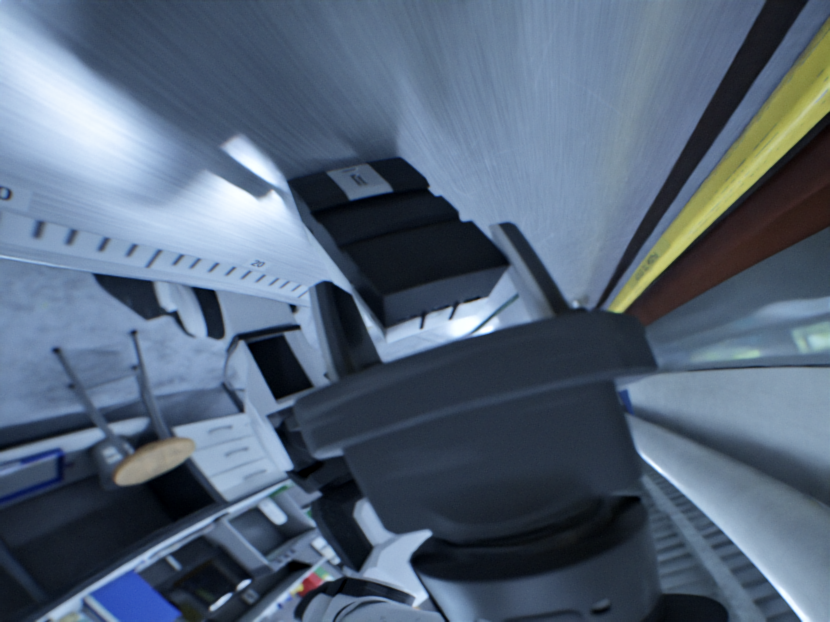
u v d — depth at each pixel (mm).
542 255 198
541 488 86
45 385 384
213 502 1131
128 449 865
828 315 230
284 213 60
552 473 85
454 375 75
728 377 316
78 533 767
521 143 52
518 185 87
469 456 85
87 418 697
